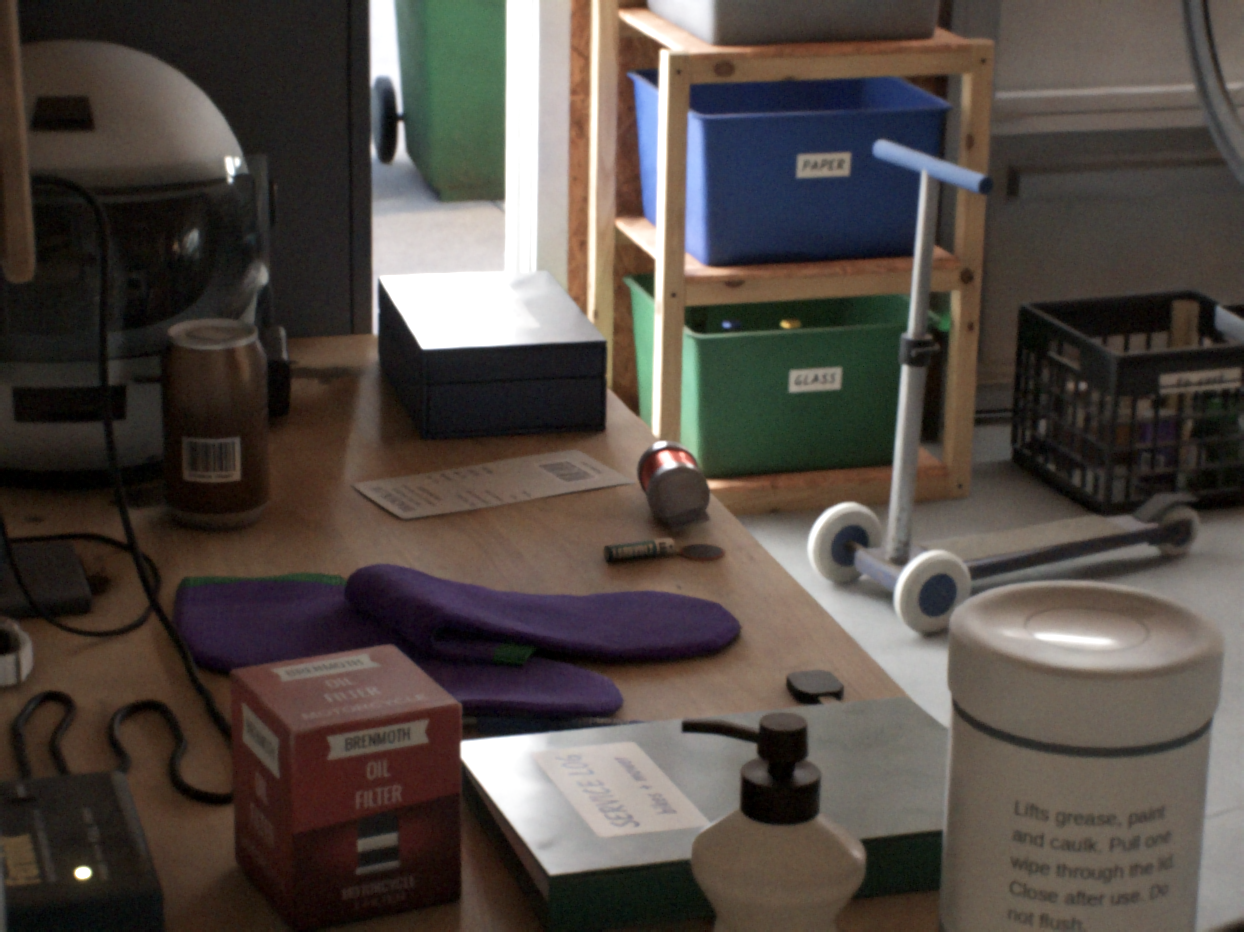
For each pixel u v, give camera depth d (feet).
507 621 5.535
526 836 4.603
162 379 6.115
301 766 4.386
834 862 3.773
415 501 6.363
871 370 15.507
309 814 4.415
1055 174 16.608
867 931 4.510
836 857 3.780
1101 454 16.272
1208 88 12.984
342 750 4.409
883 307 16.215
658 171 14.881
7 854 4.358
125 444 6.352
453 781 4.510
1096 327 16.360
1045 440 15.998
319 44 7.447
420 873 4.530
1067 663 3.685
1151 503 14.880
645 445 6.776
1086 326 16.337
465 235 21.111
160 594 5.815
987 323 17.108
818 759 4.936
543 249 16.199
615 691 5.320
